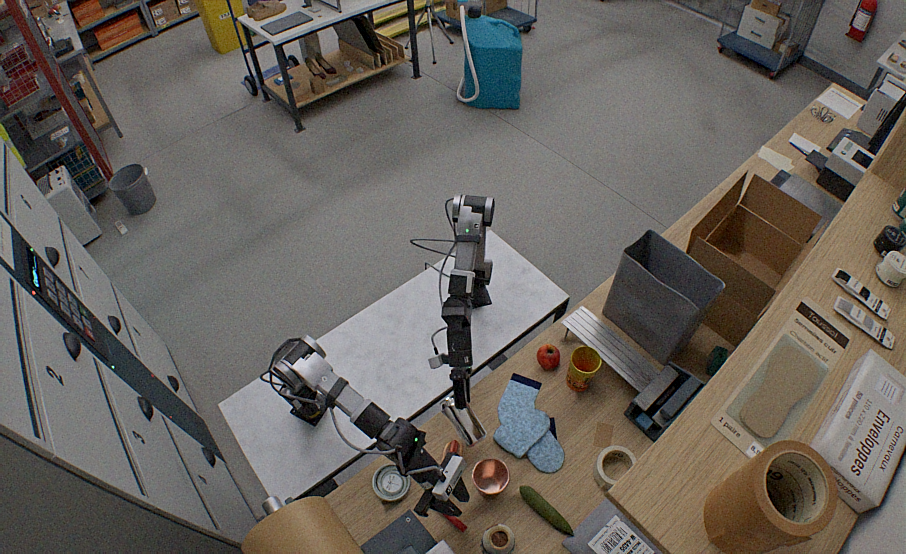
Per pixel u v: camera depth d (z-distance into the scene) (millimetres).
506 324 1462
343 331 1463
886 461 516
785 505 495
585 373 1219
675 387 1226
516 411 1286
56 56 2997
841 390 626
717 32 4699
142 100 4166
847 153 1691
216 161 3456
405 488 1165
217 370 2399
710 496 547
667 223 2928
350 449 1244
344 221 3005
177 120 3868
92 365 1146
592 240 2854
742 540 462
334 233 2946
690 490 566
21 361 766
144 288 2742
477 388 1339
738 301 1275
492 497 1140
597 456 1210
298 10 3293
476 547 1087
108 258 2909
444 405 1138
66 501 780
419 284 1560
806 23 4000
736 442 597
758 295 1201
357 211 3053
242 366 2412
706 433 610
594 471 1172
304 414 1273
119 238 3017
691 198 3063
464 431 1121
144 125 3874
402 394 1336
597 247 2821
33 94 2504
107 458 909
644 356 1378
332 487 1833
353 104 3813
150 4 5013
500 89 3548
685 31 4667
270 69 4279
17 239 1046
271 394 1341
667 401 1202
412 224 2968
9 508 683
